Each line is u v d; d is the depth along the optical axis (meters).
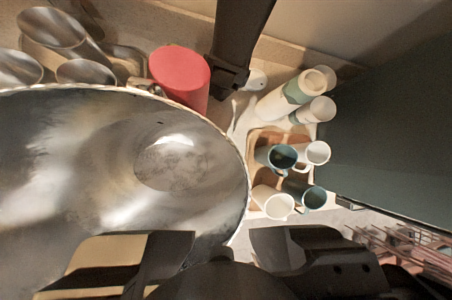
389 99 0.237
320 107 0.322
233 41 0.141
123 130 0.169
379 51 0.315
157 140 0.256
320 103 0.312
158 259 0.064
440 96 0.186
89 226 0.149
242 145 0.333
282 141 0.361
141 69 0.259
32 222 0.118
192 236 0.106
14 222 0.109
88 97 0.094
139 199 0.229
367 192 0.263
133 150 0.242
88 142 0.154
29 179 0.122
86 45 0.187
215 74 0.193
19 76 0.190
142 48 0.267
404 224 2.071
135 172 0.267
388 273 0.056
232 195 0.148
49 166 0.134
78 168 0.163
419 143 0.201
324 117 0.316
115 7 0.225
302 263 0.052
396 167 0.224
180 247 0.086
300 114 0.311
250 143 0.326
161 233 0.067
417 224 0.226
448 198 0.177
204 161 0.306
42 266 0.104
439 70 0.188
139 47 0.265
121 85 0.207
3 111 0.083
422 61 0.203
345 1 0.215
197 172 0.302
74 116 0.112
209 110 0.307
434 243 1.618
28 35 0.168
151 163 0.275
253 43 0.141
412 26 0.252
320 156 0.316
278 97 0.240
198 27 0.257
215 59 0.164
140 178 0.270
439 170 0.183
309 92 0.197
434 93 0.191
